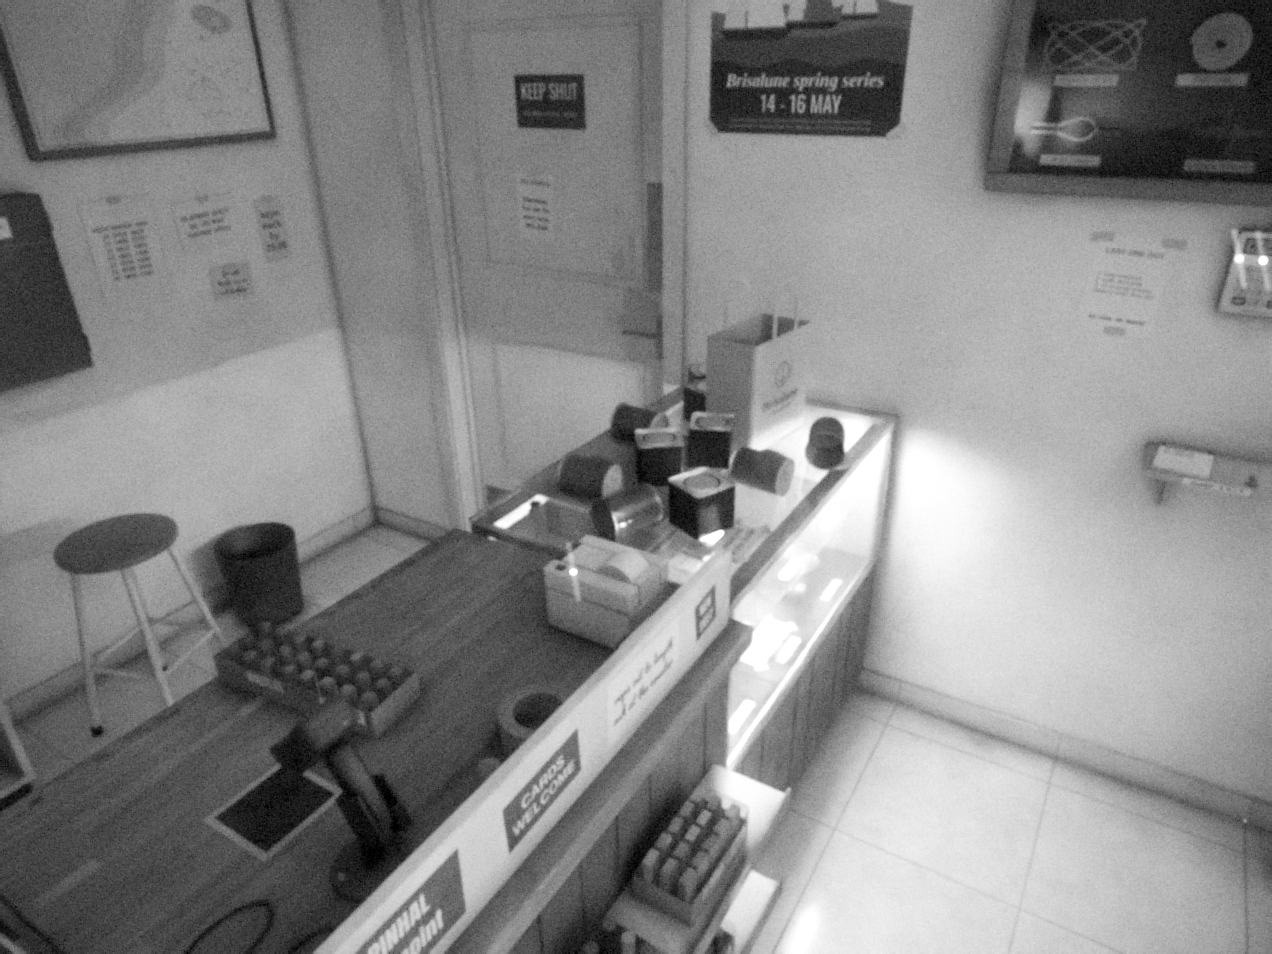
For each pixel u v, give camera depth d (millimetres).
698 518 1647
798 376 2089
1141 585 2116
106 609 2790
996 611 2349
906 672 2583
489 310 3046
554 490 1868
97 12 2363
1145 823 2208
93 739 2550
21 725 2611
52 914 990
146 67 2503
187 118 2637
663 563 1421
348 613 1521
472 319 3107
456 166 2871
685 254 2425
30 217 2264
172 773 1184
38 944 956
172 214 2686
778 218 2239
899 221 2081
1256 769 2144
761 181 2224
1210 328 1829
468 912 960
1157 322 1877
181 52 2578
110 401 2652
